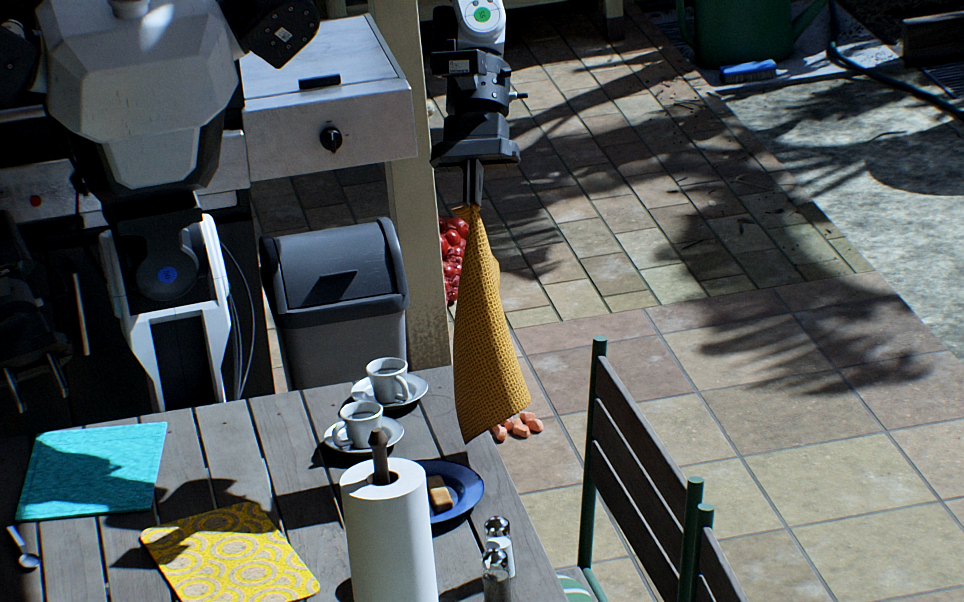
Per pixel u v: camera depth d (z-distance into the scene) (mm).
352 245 5062
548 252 6162
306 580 3363
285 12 3728
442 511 3496
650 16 7944
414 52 5267
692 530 3407
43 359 3411
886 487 4979
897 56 7429
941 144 6830
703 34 7429
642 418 3610
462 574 3353
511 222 6352
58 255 4755
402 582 3106
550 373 5558
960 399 5290
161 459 3721
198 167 3800
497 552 3223
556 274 6038
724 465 5114
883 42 7558
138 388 4893
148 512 3578
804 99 7226
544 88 7224
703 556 3311
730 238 6149
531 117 7027
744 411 5320
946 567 4690
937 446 5114
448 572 3360
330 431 3719
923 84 7257
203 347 3947
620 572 4768
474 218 3504
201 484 3641
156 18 3682
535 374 5562
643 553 3617
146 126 3714
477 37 3543
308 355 5042
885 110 7095
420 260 5453
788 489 5004
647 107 7016
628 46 7494
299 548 3450
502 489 3555
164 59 3663
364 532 3081
